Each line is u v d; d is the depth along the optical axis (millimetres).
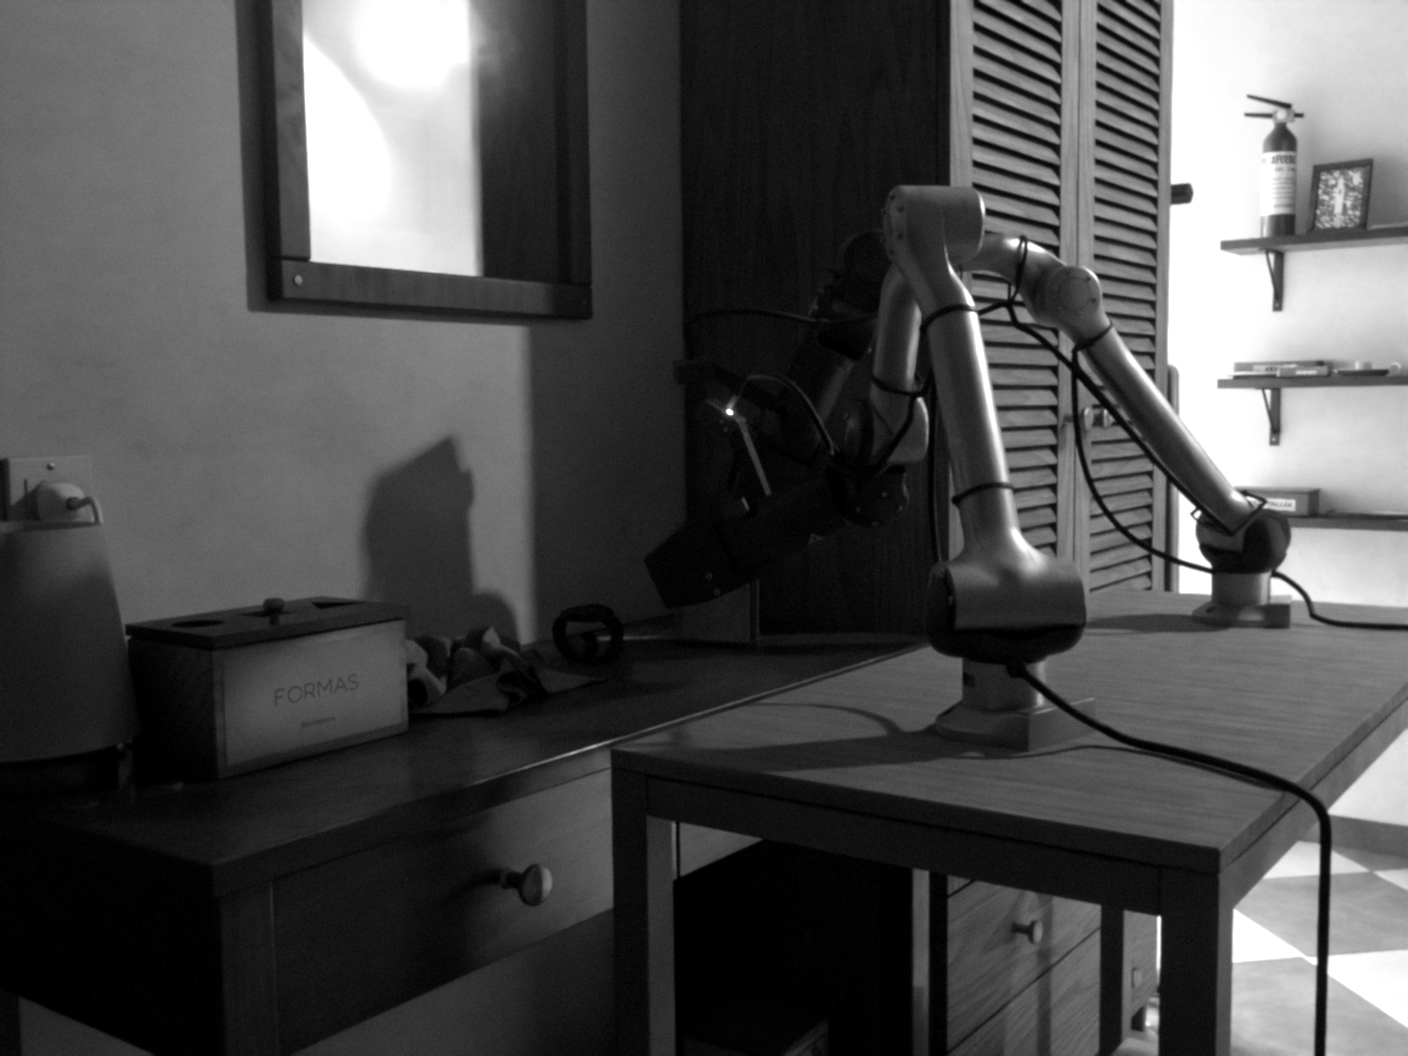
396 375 1517
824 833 987
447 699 1320
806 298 1805
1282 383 3273
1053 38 1911
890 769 1017
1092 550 2109
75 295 1222
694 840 1324
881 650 1602
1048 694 1067
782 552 1463
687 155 1894
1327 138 3331
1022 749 1067
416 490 1547
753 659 1555
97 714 1044
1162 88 2262
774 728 1150
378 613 1188
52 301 1206
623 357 1822
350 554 1477
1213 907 833
